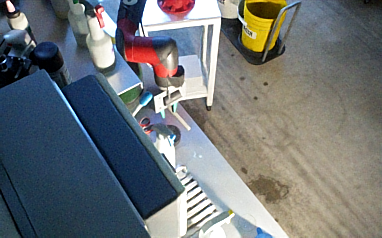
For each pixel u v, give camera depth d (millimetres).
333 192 2478
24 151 742
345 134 2704
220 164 1575
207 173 1553
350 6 3382
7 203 690
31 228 667
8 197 695
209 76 2463
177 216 839
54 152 741
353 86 2924
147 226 774
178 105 1724
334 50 3112
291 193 2471
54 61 949
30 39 1102
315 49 3115
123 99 1677
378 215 2402
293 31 3217
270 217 1461
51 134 762
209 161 1581
